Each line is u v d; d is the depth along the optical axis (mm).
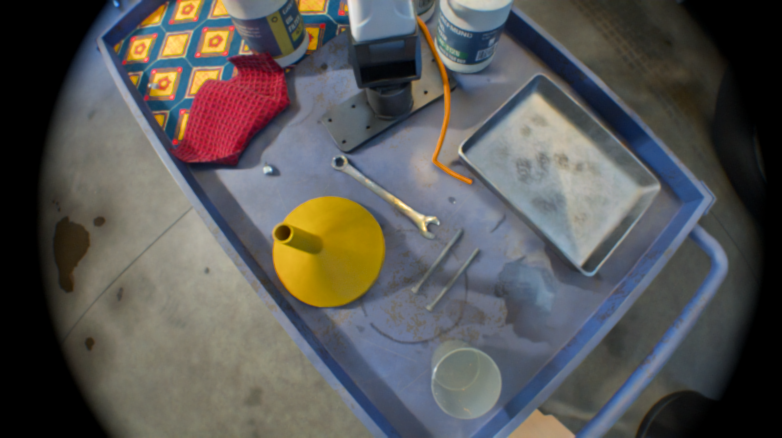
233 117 445
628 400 349
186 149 454
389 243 429
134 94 457
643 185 427
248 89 451
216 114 450
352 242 380
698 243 406
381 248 412
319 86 475
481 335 405
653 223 430
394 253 427
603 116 460
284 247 389
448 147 454
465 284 418
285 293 418
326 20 497
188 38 497
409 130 460
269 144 458
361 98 458
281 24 404
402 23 299
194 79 481
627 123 432
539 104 460
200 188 441
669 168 420
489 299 414
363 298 416
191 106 472
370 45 337
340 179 447
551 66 474
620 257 421
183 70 485
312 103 470
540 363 397
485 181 418
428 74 464
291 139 459
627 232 393
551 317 408
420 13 468
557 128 452
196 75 482
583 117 433
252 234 434
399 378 397
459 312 411
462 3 354
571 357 365
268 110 446
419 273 421
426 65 467
